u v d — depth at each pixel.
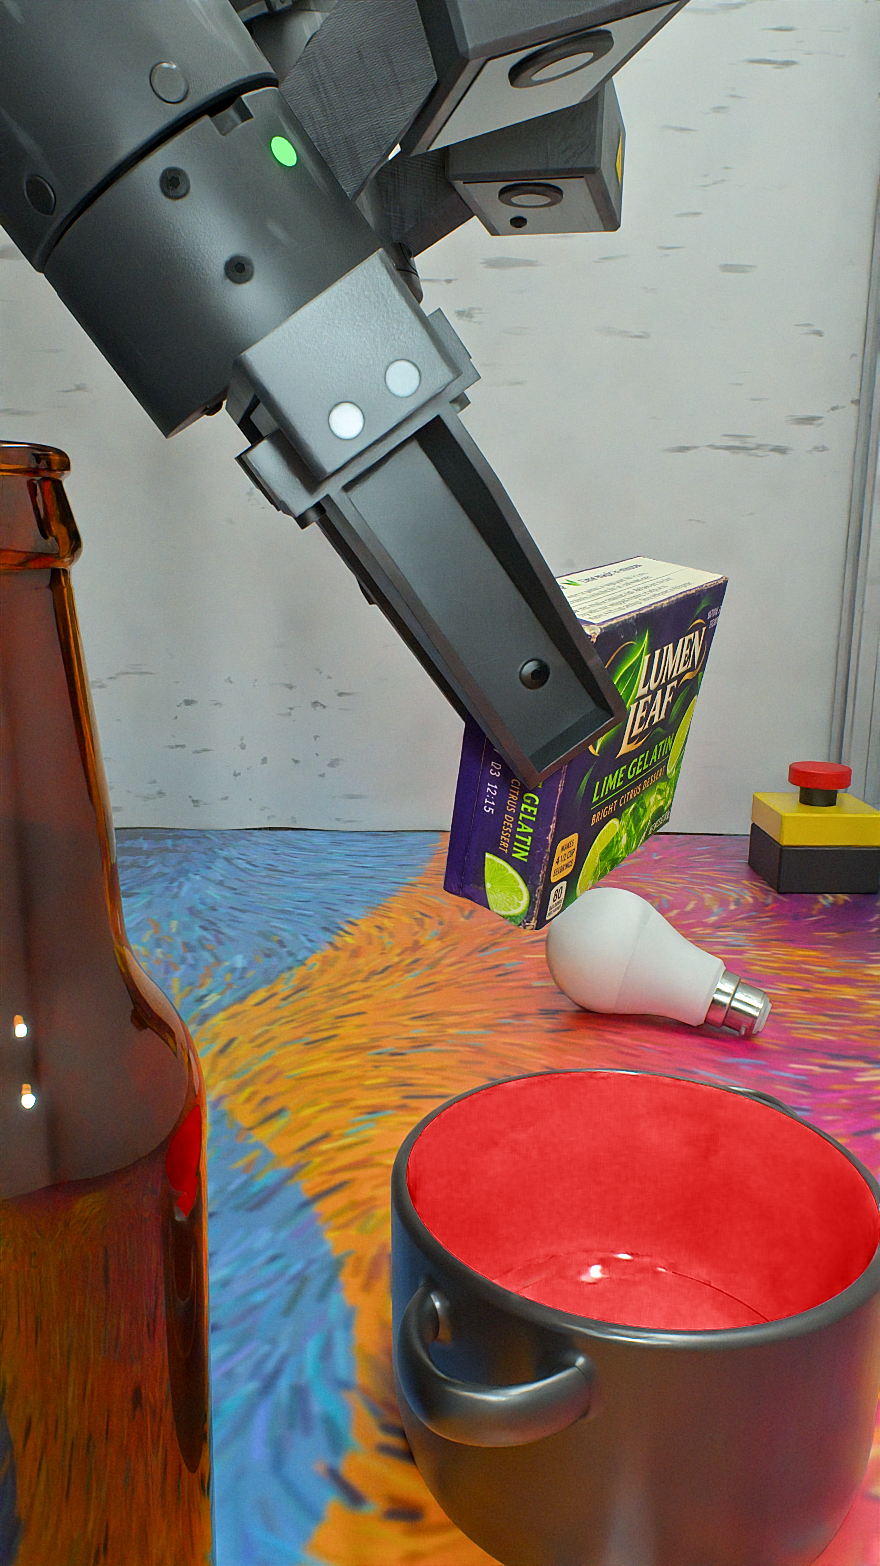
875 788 0.851
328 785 0.884
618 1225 0.339
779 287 0.816
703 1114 0.325
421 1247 0.249
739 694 0.876
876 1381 0.250
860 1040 0.519
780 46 0.785
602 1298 0.327
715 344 0.825
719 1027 0.521
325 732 0.876
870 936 0.661
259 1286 0.340
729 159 0.800
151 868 0.778
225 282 0.196
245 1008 0.545
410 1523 0.258
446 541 0.217
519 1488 0.236
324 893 0.727
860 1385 0.240
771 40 0.784
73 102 0.185
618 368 0.826
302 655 0.868
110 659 0.864
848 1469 0.244
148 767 0.883
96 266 0.198
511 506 0.188
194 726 0.871
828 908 0.712
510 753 0.215
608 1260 0.338
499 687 0.226
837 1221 0.288
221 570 0.848
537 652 0.226
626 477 0.842
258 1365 0.307
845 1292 0.234
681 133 0.797
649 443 0.839
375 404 0.161
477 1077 0.477
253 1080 0.471
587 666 0.212
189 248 0.194
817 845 0.736
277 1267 0.349
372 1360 0.310
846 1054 0.504
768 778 0.888
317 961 0.608
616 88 0.789
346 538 0.210
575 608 0.242
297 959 0.610
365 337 0.158
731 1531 0.229
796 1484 0.232
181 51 0.188
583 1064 0.491
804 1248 0.303
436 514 0.215
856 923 0.684
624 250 0.810
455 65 0.195
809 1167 0.300
